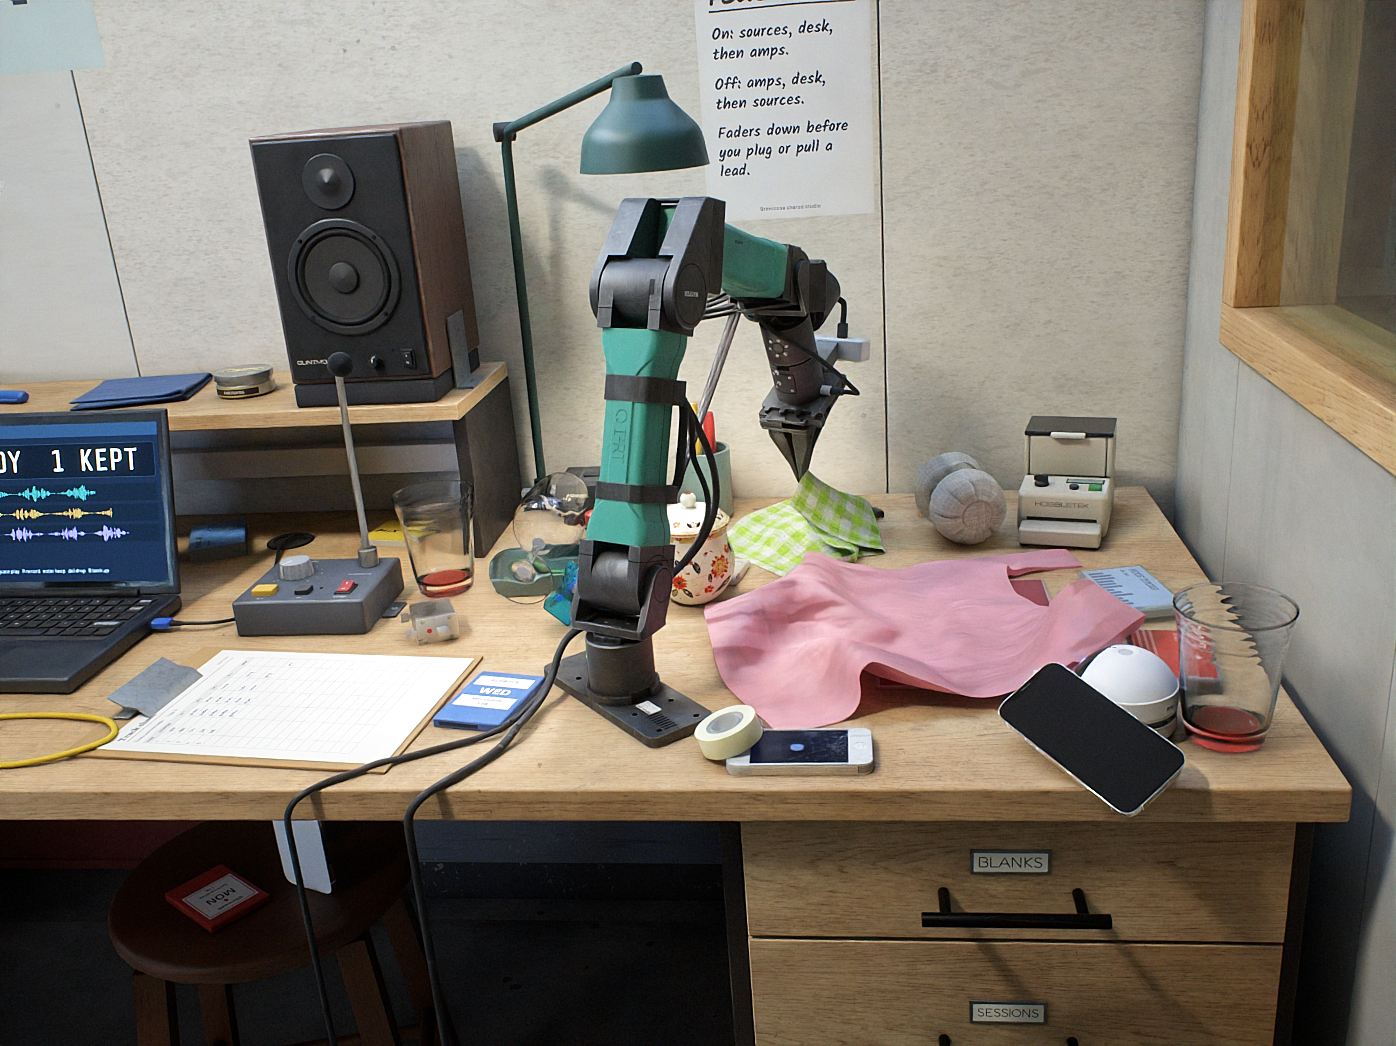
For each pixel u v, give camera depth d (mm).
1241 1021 1080
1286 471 1232
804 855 1071
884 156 1572
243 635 1401
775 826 1064
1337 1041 1137
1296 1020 1247
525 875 2157
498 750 1111
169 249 1713
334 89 1616
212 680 1291
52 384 1769
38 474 1495
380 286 1459
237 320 1737
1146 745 998
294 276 1463
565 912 2134
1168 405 1640
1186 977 1071
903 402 1676
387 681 1261
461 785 1071
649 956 2012
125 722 1218
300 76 1615
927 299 1626
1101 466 1523
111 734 1182
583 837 2113
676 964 1990
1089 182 1556
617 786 1052
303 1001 1968
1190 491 1595
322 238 1445
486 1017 1906
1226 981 1068
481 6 1563
